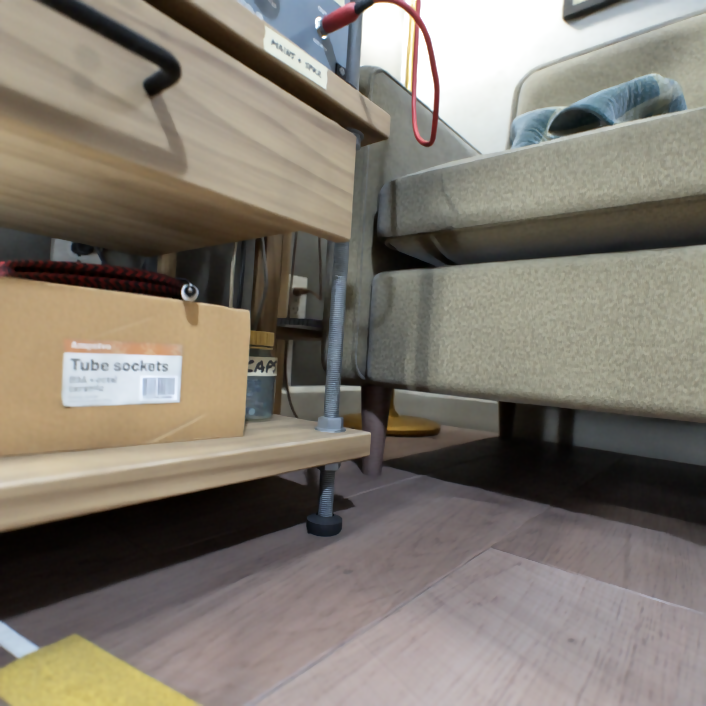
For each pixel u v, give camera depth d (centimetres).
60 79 24.9
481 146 128.1
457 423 127.8
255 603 32.7
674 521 56.8
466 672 26.8
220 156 32.6
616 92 50.2
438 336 58.4
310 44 41.1
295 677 25.6
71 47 25.3
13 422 29.2
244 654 27.2
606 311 46.6
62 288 30.8
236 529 45.9
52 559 37.3
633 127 43.3
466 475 73.7
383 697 24.5
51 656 25.6
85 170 32.8
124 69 27.4
